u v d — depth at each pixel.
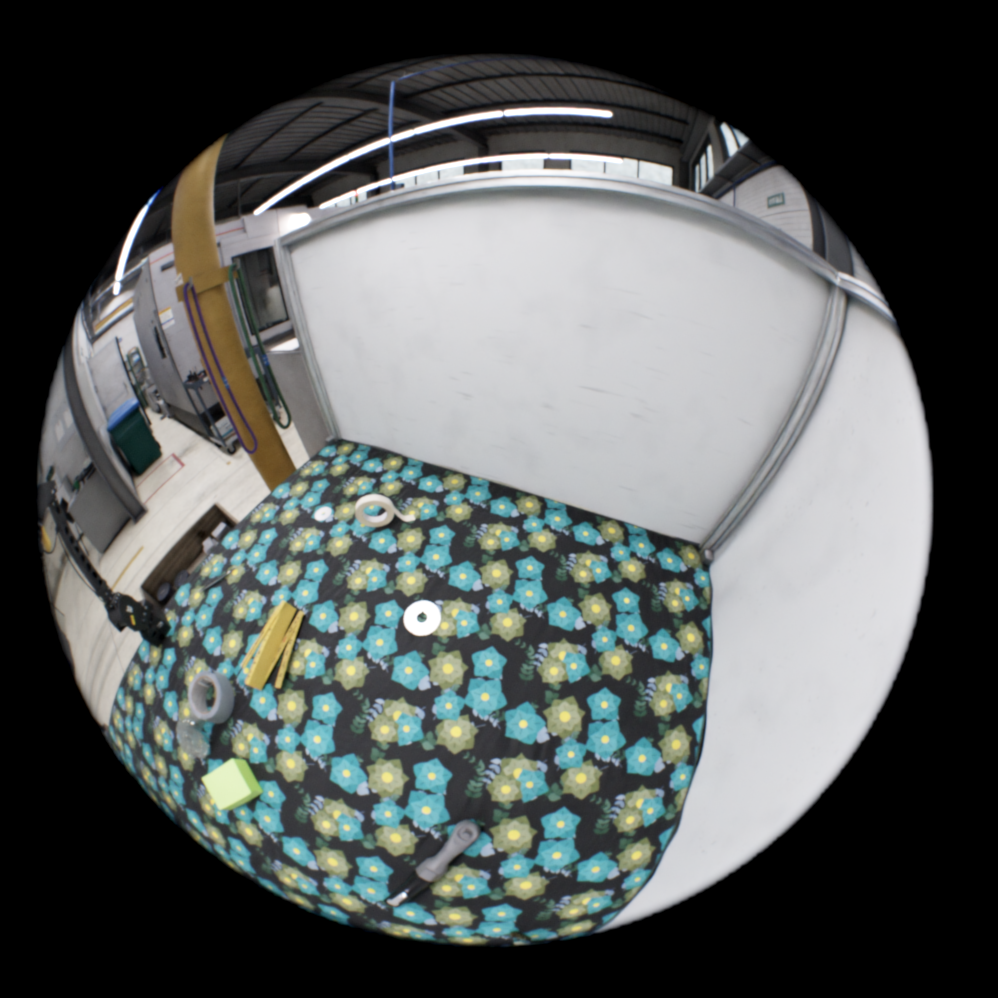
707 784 0.248
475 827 0.265
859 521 0.178
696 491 0.573
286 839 0.201
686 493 0.588
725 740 0.287
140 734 0.207
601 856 0.218
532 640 0.518
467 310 0.528
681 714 0.386
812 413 0.310
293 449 2.367
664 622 0.523
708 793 0.228
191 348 1.900
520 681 0.464
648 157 2.943
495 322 0.528
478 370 0.619
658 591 0.576
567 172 0.259
